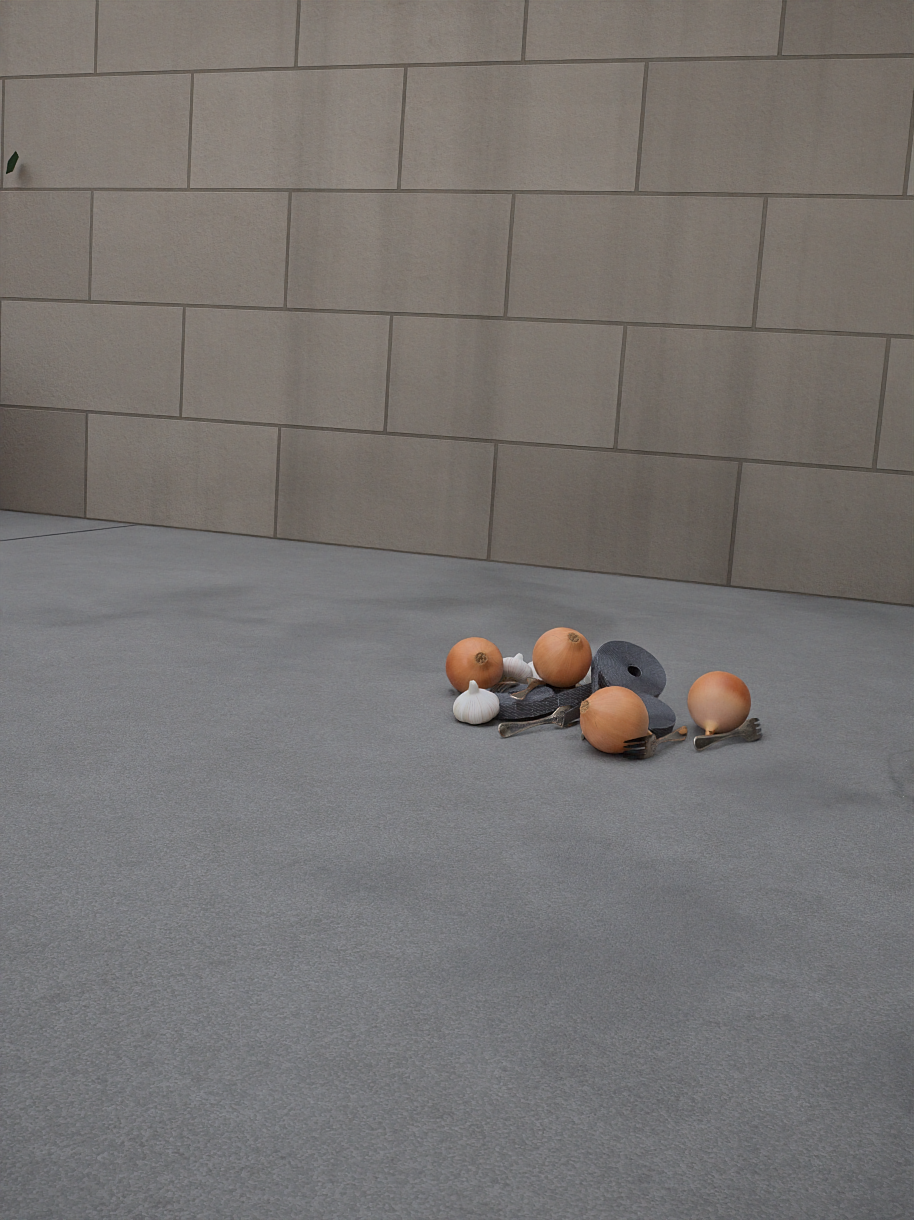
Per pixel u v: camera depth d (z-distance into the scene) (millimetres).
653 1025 825
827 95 2883
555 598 2719
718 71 2954
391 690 1744
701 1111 725
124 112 3475
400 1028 799
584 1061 773
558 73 3076
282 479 3461
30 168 3595
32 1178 621
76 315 3608
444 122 3184
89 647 1894
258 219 3385
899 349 2905
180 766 1326
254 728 1497
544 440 3207
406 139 3223
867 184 2881
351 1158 657
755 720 1606
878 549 2977
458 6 3134
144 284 3523
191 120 3412
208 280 3457
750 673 2033
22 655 1808
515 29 3096
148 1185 623
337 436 3392
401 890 1028
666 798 1328
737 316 3013
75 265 3588
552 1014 832
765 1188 654
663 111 3007
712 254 3013
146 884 1004
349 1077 737
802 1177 665
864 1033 832
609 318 3113
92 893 979
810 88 2893
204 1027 784
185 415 3534
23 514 3705
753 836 1222
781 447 3019
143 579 2601
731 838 1212
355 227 3298
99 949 882
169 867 1043
